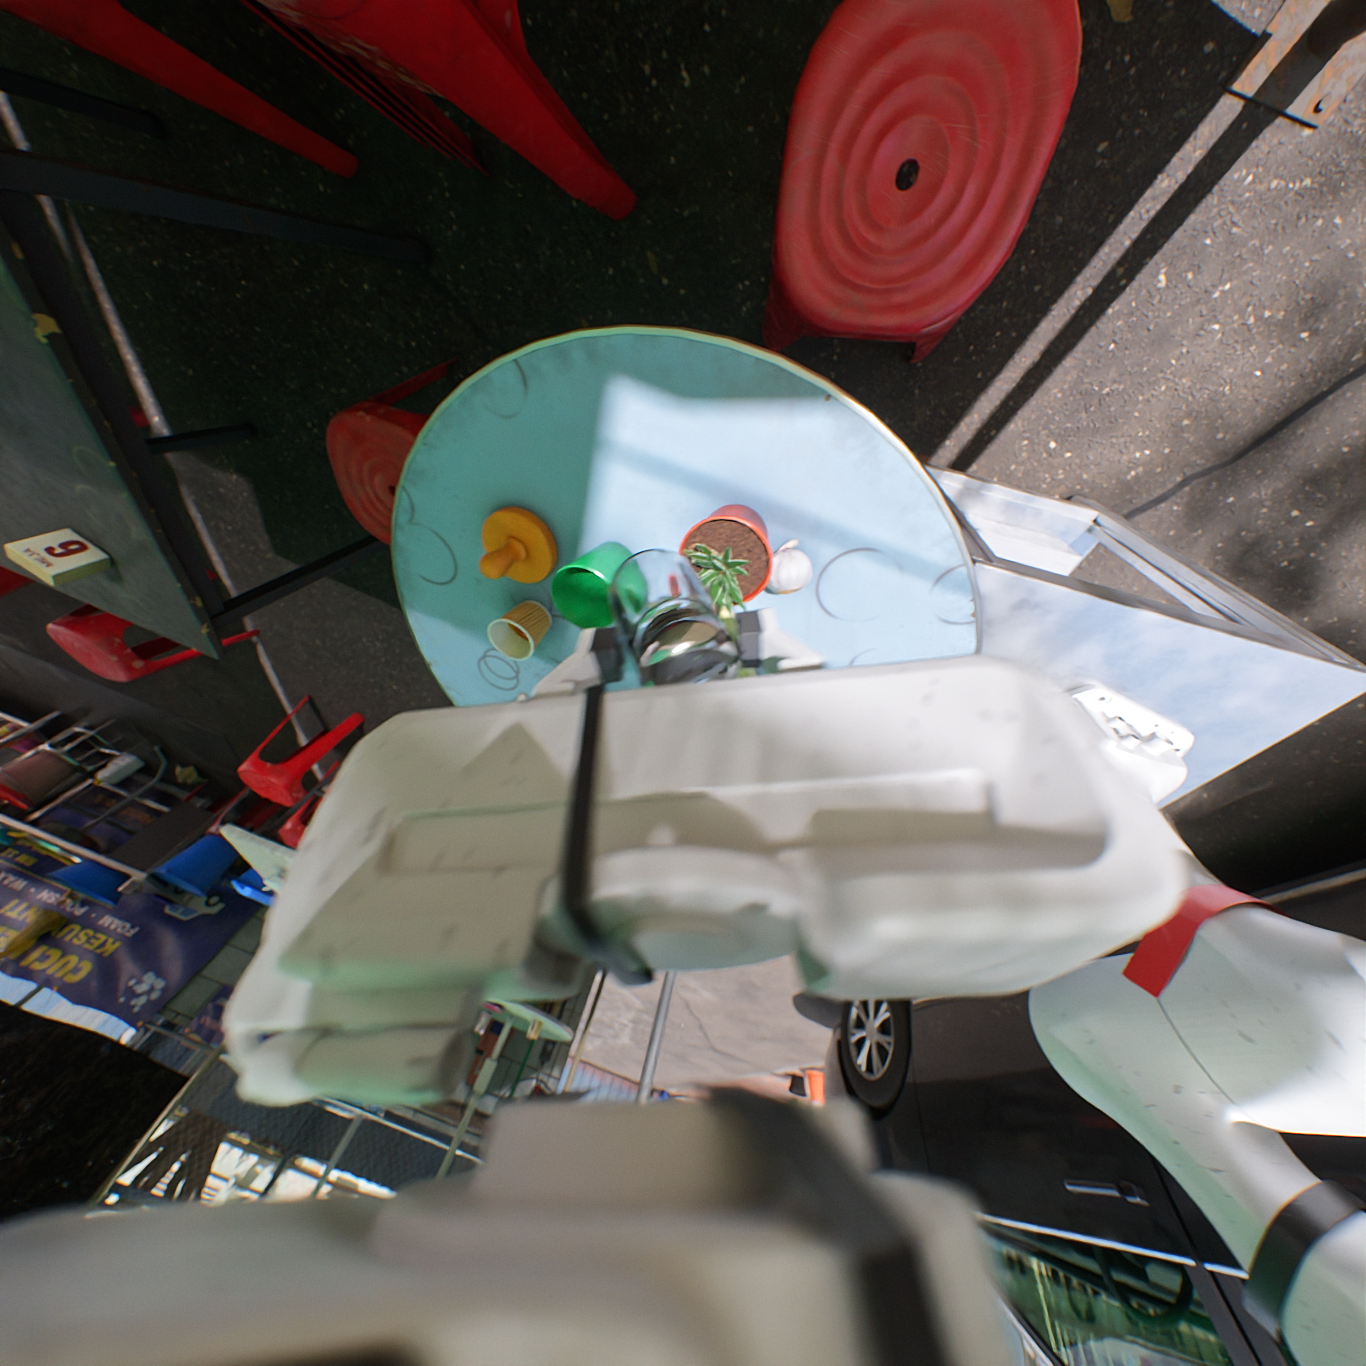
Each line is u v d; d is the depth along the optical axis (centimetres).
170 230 108.3
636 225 86.2
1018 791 9.0
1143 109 64.5
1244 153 64.6
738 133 75.7
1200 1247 109.8
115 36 61.4
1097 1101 35.8
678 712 12.1
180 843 313.0
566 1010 366.6
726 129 75.7
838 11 41.0
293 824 247.3
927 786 9.7
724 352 35.6
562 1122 5.6
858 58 42.3
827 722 11.1
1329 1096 26.8
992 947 7.1
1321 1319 24.1
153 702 290.8
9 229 46.6
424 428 46.2
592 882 7.9
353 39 44.4
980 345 84.4
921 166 45.4
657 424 40.2
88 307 126.7
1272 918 32.2
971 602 43.0
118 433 63.6
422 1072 8.1
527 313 100.1
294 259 105.3
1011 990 9.5
